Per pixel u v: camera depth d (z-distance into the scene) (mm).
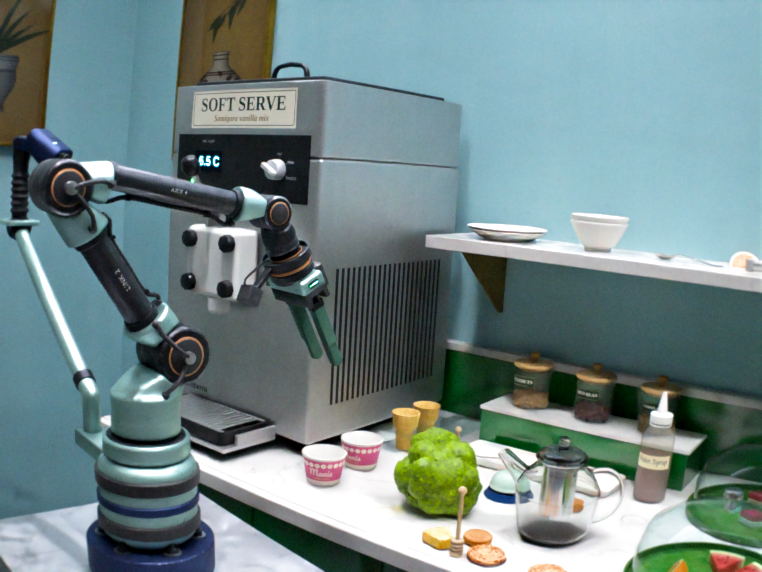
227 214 1035
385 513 1284
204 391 1667
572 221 1526
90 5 2412
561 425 1547
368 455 1463
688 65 1504
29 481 2427
